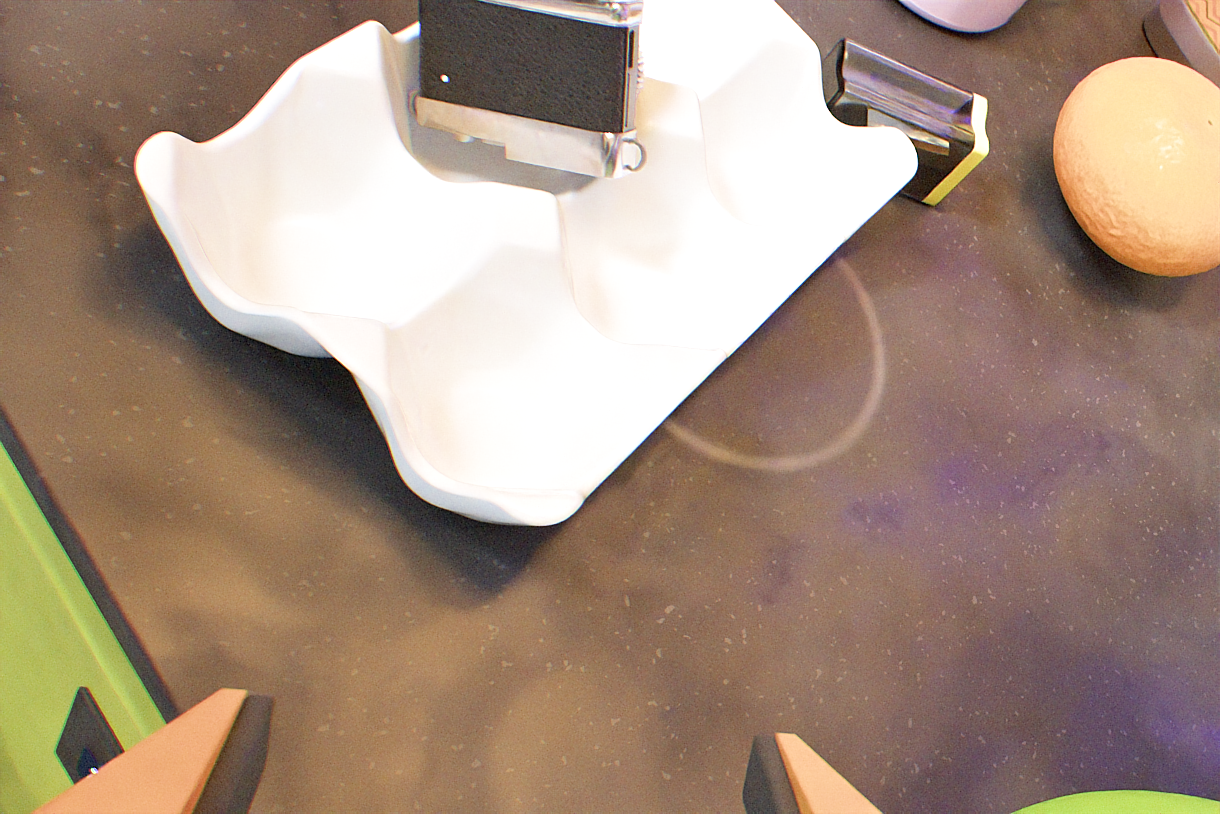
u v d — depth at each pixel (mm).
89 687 299
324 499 280
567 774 288
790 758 123
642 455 325
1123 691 385
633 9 296
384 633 278
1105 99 410
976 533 375
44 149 274
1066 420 410
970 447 385
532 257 289
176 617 257
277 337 268
